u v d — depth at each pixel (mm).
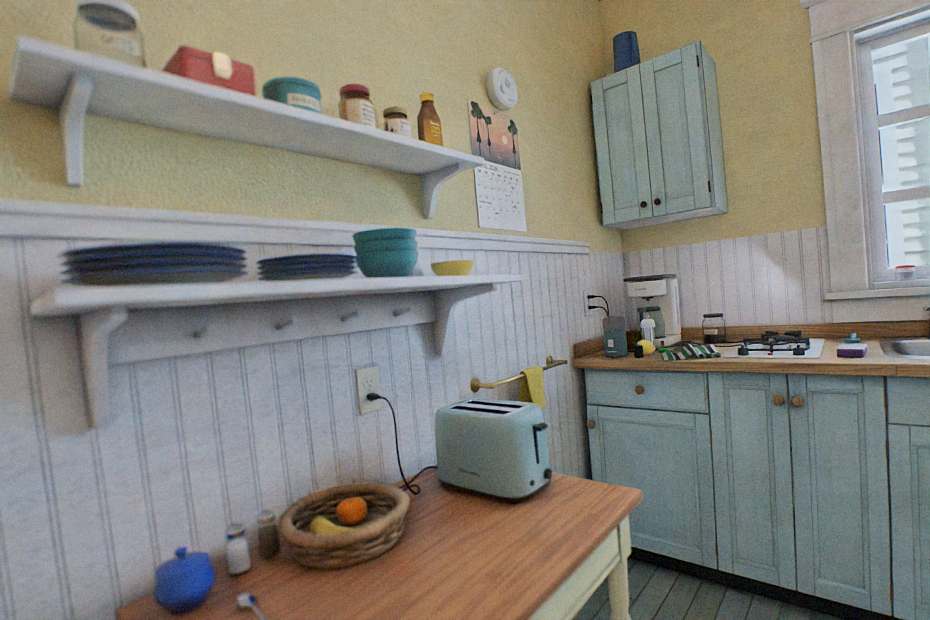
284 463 978
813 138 1850
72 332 716
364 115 1017
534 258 1769
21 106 678
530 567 750
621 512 912
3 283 656
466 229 1472
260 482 936
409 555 819
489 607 659
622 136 2075
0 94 660
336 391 1085
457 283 1025
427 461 1297
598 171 2184
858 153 1749
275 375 973
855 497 1394
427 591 709
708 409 1658
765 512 1563
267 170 979
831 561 1447
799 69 1857
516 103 1727
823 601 1523
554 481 1091
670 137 1940
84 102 649
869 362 1323
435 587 718
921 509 1293
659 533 1817
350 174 1143
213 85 752
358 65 1174
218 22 909
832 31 1755
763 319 2029
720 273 2128
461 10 1504
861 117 1798
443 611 658
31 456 671
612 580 989
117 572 743
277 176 996
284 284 717
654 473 1812
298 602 705
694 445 1699
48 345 693
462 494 1065
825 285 1869
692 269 2208
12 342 661
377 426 1171
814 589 1478
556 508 951
